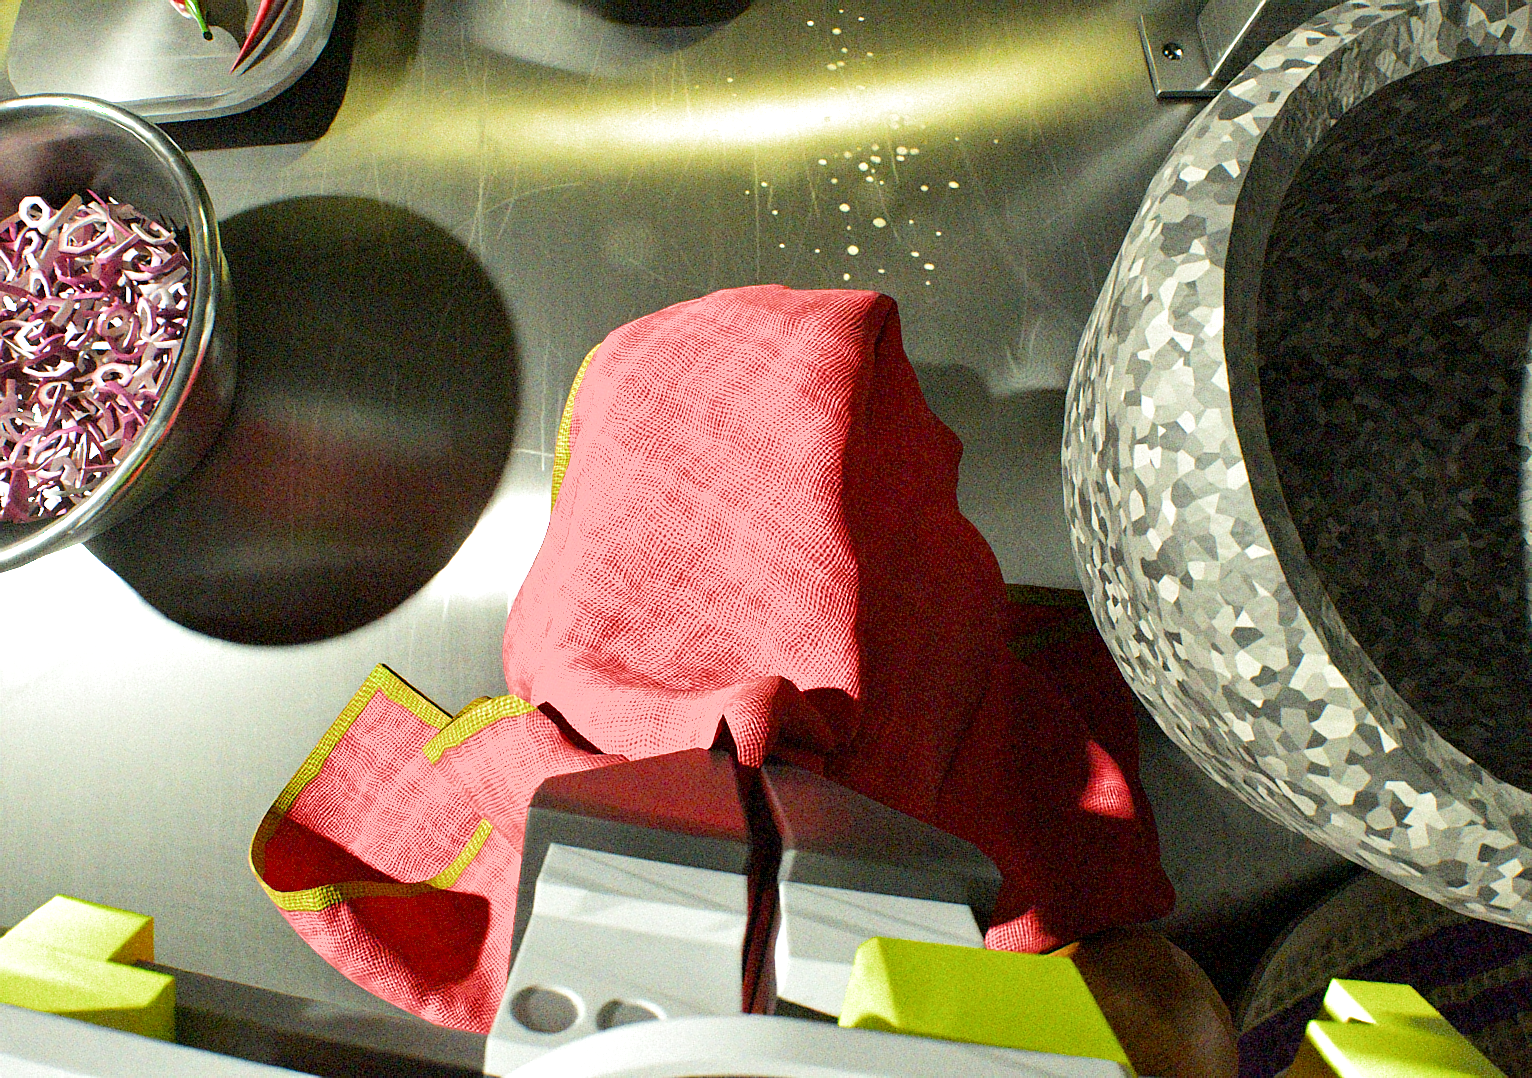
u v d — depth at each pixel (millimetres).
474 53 270
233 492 244
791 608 166
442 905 208
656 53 269
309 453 245
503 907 208
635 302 252
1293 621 113
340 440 246
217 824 226
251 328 253
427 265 256
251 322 254
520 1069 68
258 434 247
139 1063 65
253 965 218
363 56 271
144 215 228
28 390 218
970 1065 66
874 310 191
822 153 260
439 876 217
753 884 122
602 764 160
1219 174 127
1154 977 172
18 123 211
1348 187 175
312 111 268
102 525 202
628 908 91
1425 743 112
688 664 174
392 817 224
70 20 277
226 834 225
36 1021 66
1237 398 119
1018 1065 67
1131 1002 168
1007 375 246
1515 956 209
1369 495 202
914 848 105
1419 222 184
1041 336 248
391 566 239
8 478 218
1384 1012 89
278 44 272
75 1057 64
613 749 164
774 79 266
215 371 209
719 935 92
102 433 217
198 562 240
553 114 265
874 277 252
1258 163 126
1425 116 154
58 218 220
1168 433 122
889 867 100
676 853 99
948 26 269
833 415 173
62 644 236
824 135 262
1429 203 178
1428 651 193
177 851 224
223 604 237
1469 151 163
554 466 241
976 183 258
